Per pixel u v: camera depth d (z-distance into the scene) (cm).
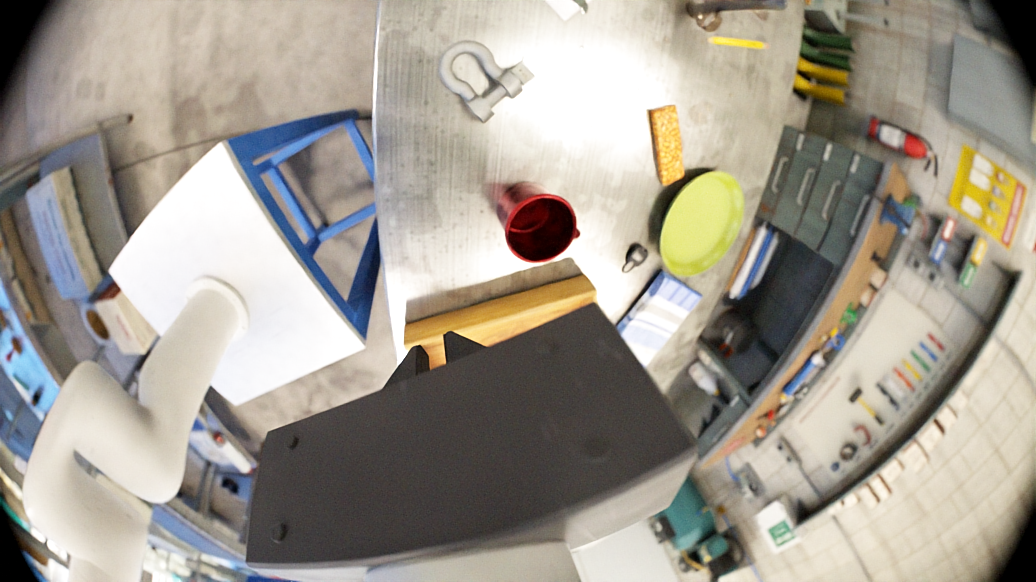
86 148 35.5
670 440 6.0
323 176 104.3
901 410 88.9
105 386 12.5
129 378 87.4
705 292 64.6
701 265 56.3
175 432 19.4
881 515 81.8
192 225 28.7
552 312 53.8
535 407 7.7
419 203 38.4
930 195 69.2
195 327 28.0
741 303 194.7
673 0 28.5
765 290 198.5
